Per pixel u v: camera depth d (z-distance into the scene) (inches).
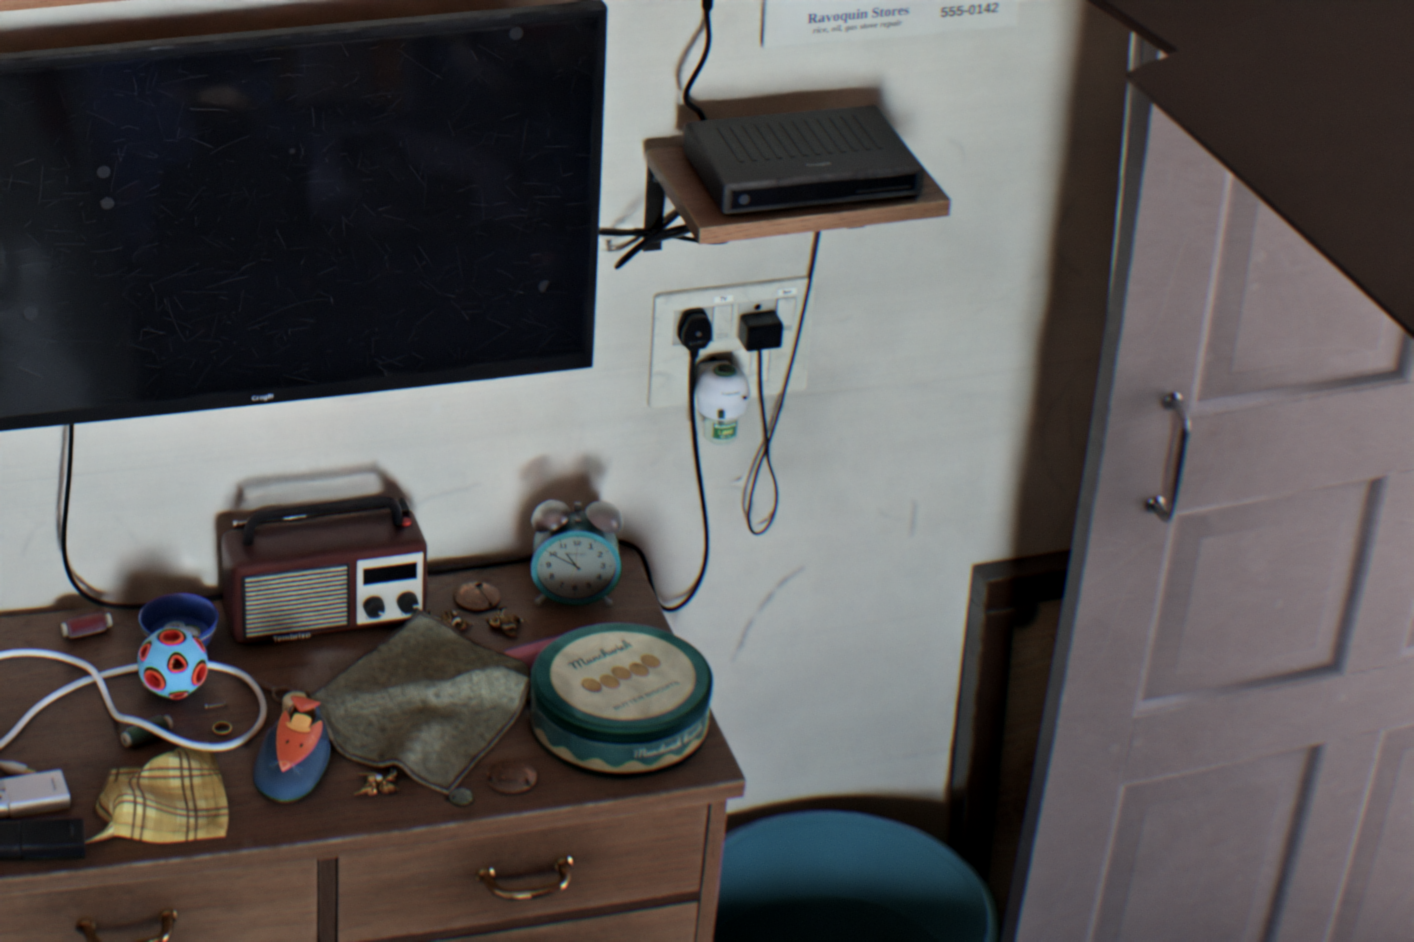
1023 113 122.27
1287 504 115.56
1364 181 18.07
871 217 113.40
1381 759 123.51
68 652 121.74
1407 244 17.35
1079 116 122.81
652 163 118.18
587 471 126.46
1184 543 115.37
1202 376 111.85
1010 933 124.00
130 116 112.18
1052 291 126.51
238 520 124.67
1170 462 112.92
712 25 118.03
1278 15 20.15
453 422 124.24
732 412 122.51
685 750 112.96
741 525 129.14
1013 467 130.39
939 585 132.66
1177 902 124.69
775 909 136.91
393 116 113.94
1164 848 122.92
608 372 124.41
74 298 115.18
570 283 118.47
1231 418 112.54
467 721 116.17
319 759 112.89
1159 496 113.52
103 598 125.34
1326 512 116.00
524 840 112.72
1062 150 123.41
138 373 117.09
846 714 135.14
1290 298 110.70
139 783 112.16
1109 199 124.92
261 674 119.94
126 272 115.04
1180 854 123.30
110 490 123.01
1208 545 115.48
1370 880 126.77
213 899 111.52
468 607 123.57
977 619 131.98
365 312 117.52
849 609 132.34
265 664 120.57
